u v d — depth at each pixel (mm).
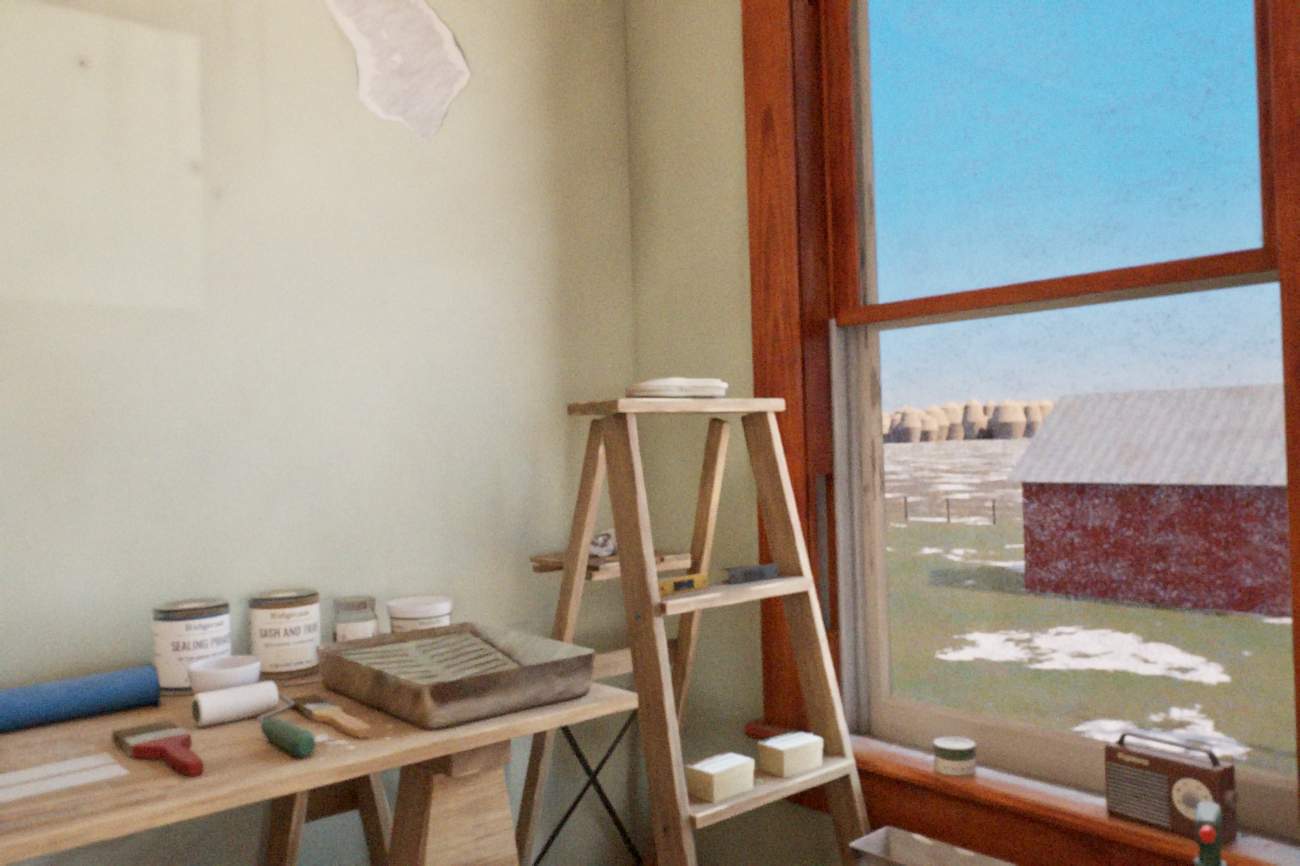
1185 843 1365
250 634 1619
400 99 1950
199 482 1695
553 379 2157
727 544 2086
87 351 1594
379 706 1382
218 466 1715
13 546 1523
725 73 2067
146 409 1646
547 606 2132
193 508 1688
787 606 1809
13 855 956
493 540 2053
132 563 1627
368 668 1391
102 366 1607
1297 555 1279
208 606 1532
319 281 1836
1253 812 1472
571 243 2197
